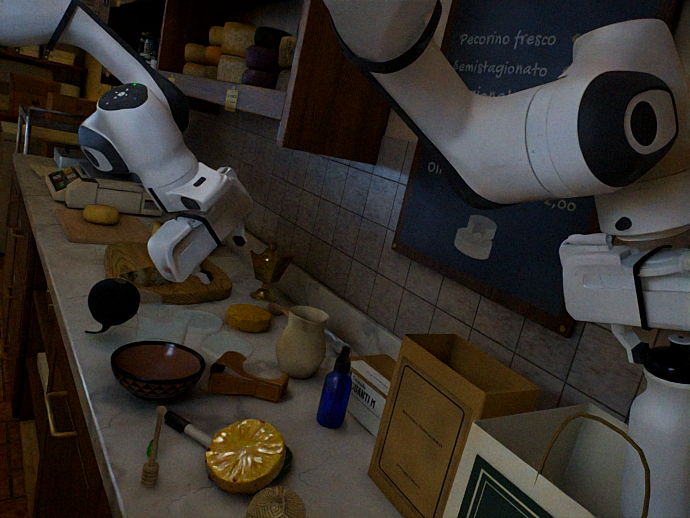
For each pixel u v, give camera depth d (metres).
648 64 0.444
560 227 0.864
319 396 1.048
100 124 0.789
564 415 0.701
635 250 0.555
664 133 0.422
